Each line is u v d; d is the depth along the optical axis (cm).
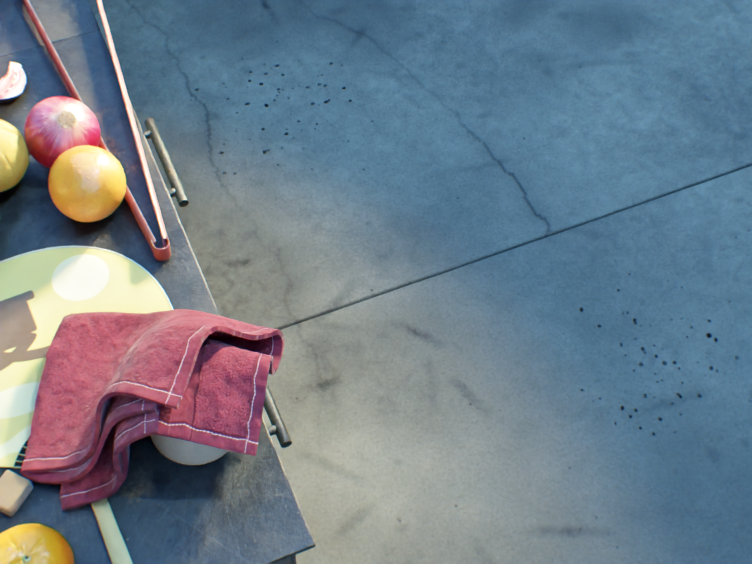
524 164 220.2
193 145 222.4
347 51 238.1
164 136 223.7
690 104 229.9
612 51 238.7
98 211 106.4
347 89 231.6
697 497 179.8
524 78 233.8
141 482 94.1
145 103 228.9
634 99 230.6
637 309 200.6
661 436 186.0
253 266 205.4
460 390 190.8
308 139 223.5
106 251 107.7
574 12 245.6
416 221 211.8
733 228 211.4
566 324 198.7
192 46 238.6
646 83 233.3
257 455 95.6
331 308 200.4
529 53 238.1
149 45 238.7
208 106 228.5
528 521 177.2
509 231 210.6
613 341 196.7
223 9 245.3
